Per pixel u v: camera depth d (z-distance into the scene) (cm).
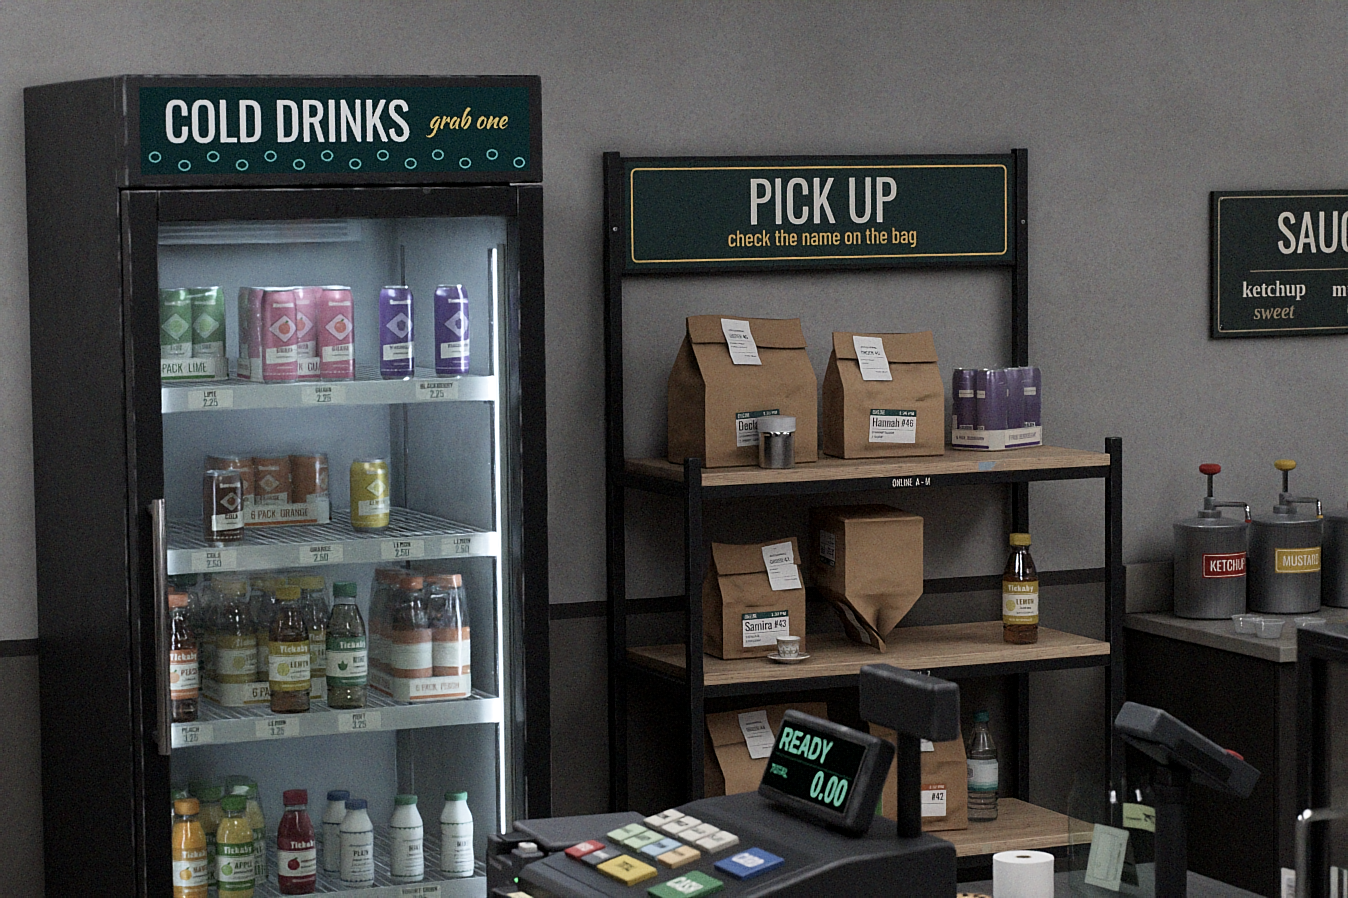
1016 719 670.6
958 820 639.7
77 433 556.2
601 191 630.0
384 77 536.4
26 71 584.6
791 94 644.5
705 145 638.0
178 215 523.9
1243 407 691.2
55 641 577.2
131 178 520.9
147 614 526.4
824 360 651.4
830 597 636.6
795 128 645.4
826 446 637.2
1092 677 681.1
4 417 587.4
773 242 640.9
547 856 396.2
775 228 640.9
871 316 654.9
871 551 622.1
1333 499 701.8
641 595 639.2
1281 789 635.4
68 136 553.0
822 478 608.7
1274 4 687.3
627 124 631.2
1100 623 680.9
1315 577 678.2
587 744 636.9
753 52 640.6
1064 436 674.4
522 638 552.9
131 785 533.9
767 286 645.3
